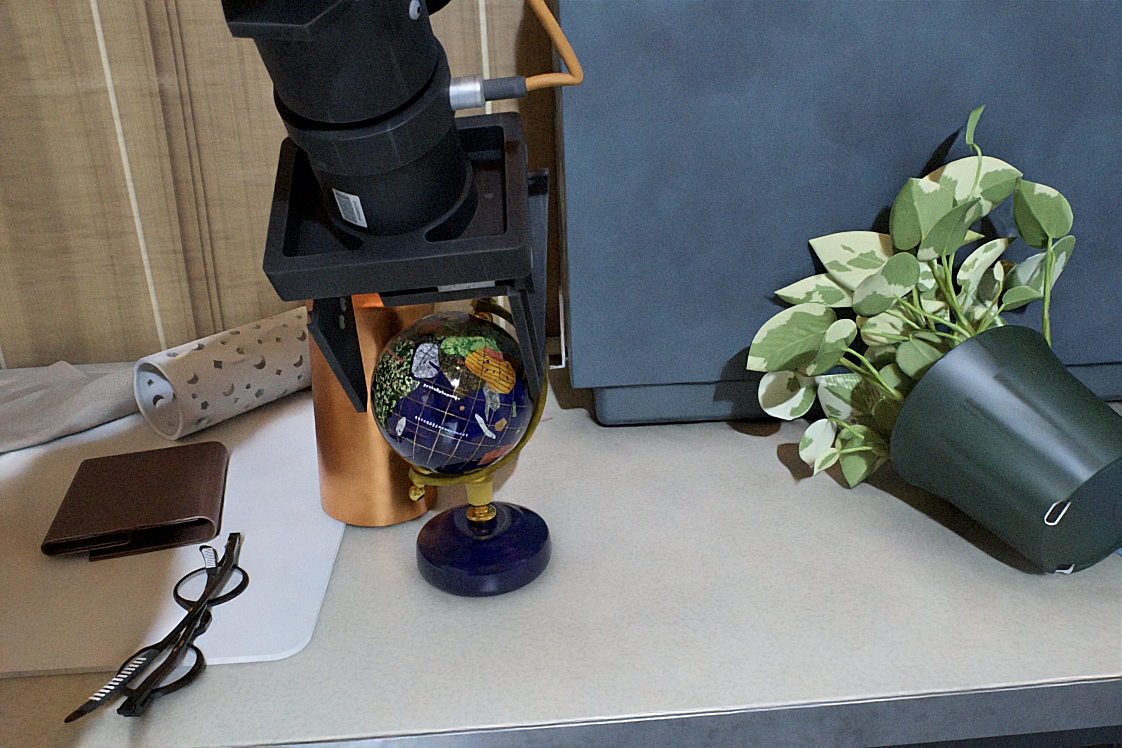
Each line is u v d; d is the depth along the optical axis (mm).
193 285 789
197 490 519
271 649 407
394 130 291
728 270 573
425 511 525
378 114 286
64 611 441
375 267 331
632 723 362
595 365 594
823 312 505
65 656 408
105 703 382
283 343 670
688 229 562
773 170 550
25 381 733
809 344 520
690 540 487
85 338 800
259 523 516
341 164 300
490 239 329
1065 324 592
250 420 660
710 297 579
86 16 706
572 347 589
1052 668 378
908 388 518
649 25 518
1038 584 435
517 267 336
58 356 805
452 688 383
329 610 440
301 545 492
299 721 368
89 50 715
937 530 486
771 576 452
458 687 384
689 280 574
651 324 584
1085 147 550
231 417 667
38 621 434
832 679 378
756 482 546
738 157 547
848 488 534
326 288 340
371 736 360
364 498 502
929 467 469
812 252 570
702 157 546
